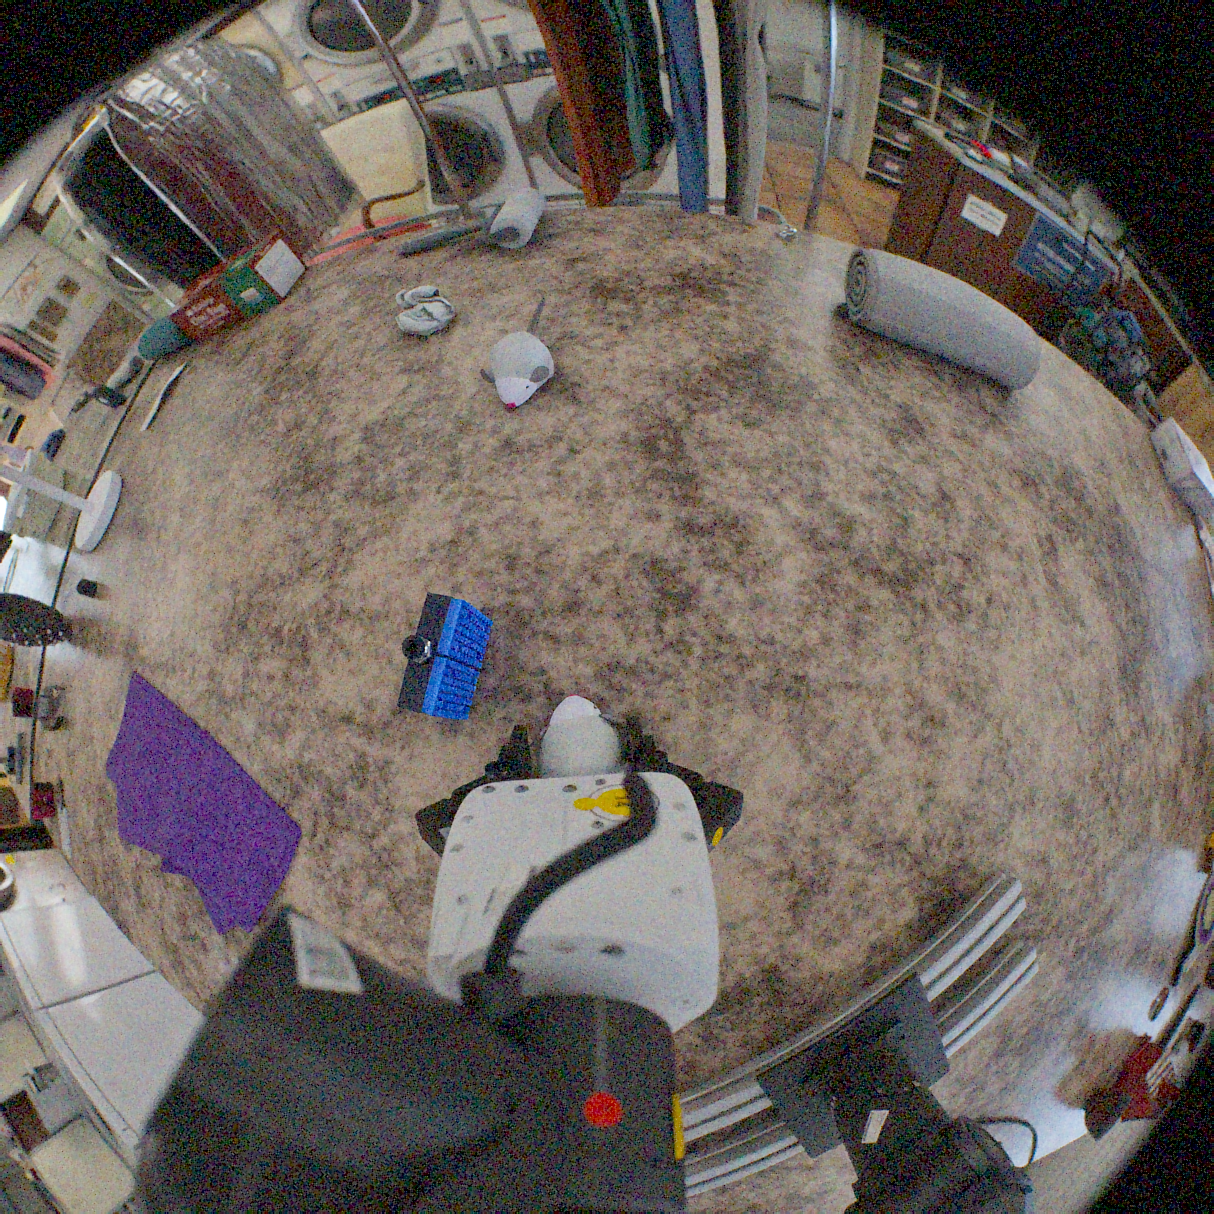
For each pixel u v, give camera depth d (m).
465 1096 0.050
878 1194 0.082
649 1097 0.067
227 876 0.321
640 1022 0.085
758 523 0.272
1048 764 0.196
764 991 0.240
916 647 0.238
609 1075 0.070
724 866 0.257
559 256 0.337
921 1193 0.061
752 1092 0.204
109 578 0.467
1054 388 0.188
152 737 0.386
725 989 0.247
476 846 0.153
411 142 0.747
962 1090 0.170
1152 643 0.149
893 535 0.247
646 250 0.315
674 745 0.272
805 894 0.242
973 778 0.218
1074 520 0.192
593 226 0.334
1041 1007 0.159
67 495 0.421
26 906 1.011
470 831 0.163
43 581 0.585
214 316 0.447
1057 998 0.153
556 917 0.115
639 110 0.202
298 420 0.385
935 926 0.212
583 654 0.291
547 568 0.302
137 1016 0.922
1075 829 0.179
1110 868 0.154
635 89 0.167
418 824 0.201
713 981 0.108
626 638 0.286
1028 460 0.209
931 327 0.200
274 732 0.345
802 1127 0.184
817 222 1.127
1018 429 0.211
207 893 0.350
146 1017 0.946
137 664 0.416
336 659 0.335
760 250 0.286
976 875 0.208
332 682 0.334
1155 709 0.144
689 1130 0.210
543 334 0.327
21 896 1.034
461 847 0.158
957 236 0.525
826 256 0.268
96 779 0.432
